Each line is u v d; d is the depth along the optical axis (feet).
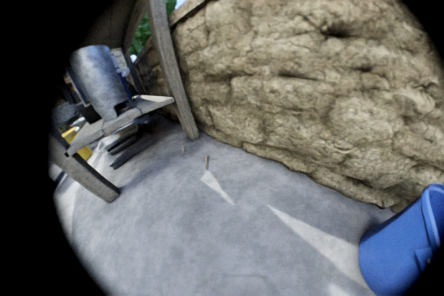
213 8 0.607
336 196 1.062
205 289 0.494
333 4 0.341
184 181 1.241
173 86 1.258
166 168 1.393
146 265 0.528
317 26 0.474
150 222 0.816
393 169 0.624
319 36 0.524
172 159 1.540
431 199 0.339
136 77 2.354
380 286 0.301
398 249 0.298
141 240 0.669
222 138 1.807
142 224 0.783
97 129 0.689
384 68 0.399
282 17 0.523
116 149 1.336
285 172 1.360
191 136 1.835
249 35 0.696
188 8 0.663
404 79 0.353
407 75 0.332
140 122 2.860
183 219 0.894
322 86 0.677
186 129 1.731
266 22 0.589
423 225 0.225
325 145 0.885
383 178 0.715
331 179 1.054
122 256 0.512
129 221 0.772
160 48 0.903
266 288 0.521
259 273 0.601
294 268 0.614
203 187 1.189
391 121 0.505
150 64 1.676
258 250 0.730
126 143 1.481
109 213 0.770
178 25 0.866
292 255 0.688
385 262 0.335
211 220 0.912
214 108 1.461
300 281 0.539
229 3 0.537
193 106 1.712
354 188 0.961
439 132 0.307
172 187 1.163
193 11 0.702
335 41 0.484
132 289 0.355
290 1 0.432
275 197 1.104
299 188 1.176
